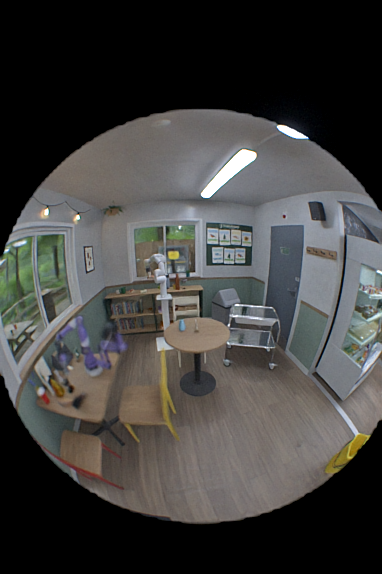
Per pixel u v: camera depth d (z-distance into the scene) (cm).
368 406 97.8
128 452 102.9
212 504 56.2
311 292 180.4
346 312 136.4
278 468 83.6
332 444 82.9
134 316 288.1
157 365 226.9
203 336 158.1
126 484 66.7
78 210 140.1
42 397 59.4
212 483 80.0
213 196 229.5
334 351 156.4
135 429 129.9
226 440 123.4
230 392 181.9
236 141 62.7
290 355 231.9
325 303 157.9
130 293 278.4
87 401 78.7
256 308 217.0
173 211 253.3
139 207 236.3
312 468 66.9
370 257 86.2
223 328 172.1
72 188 89.5
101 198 161.4
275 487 62.8
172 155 88.5
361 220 108.8
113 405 153.8
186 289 291.1
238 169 107.5
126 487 63.0
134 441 116.3
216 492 70.1
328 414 123.6
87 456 57.8
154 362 232.7
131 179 127.5
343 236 115.1
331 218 116.2
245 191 189.4
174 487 74.6
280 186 142.3
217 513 43.2
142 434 125.7
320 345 171.5
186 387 188.0
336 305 150.7
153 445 115.7
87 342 96.1
